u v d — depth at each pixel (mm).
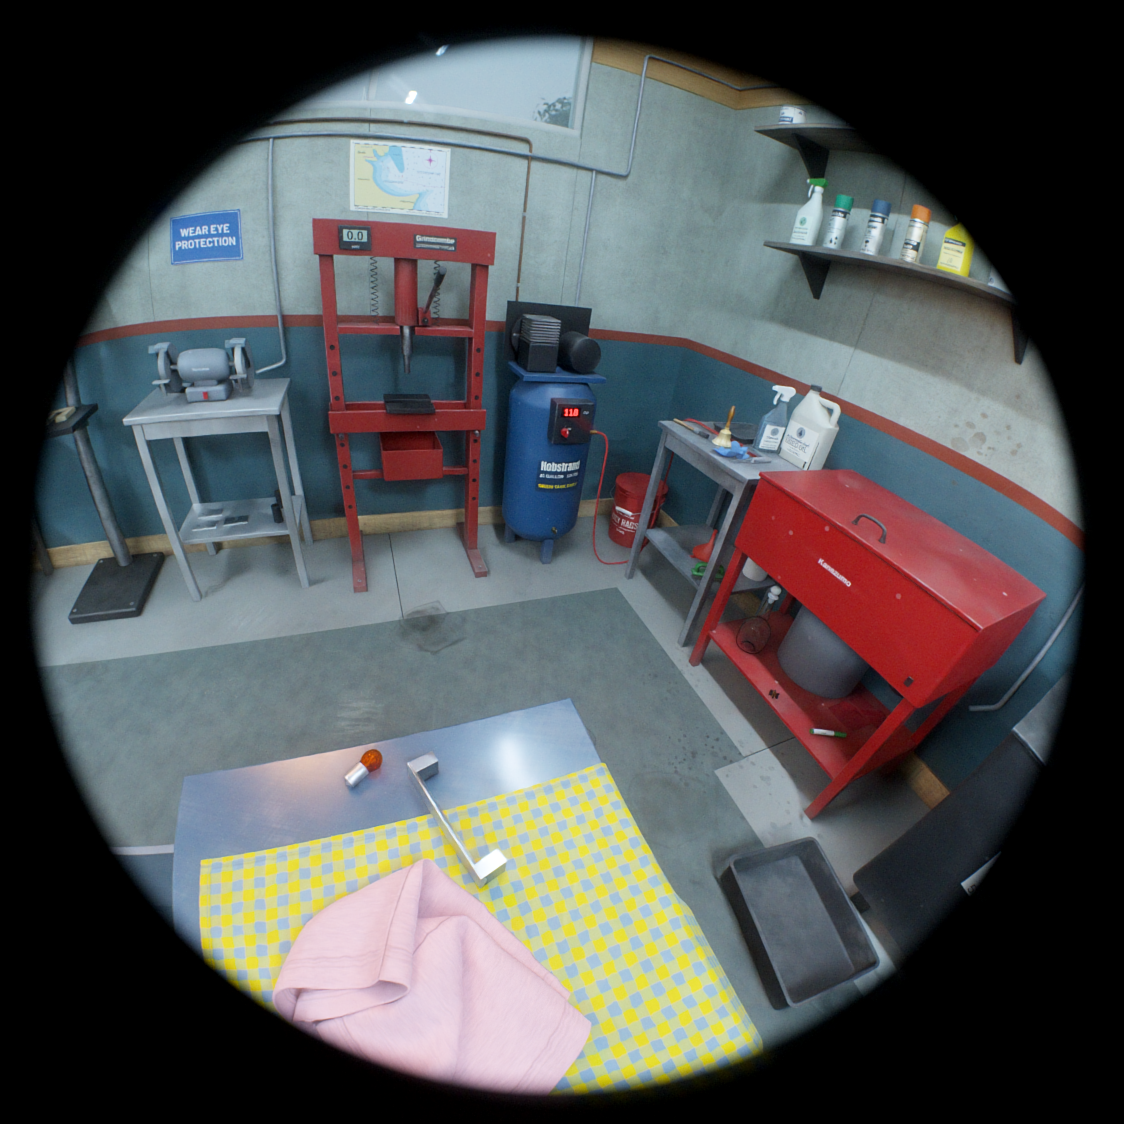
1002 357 1164
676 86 1746
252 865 383
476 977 329
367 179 1621
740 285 2122
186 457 1905
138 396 1731
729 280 2181
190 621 1826
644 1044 310
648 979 354
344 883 387
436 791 477
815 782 1586
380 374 2091
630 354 2487
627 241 2127
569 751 538
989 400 1234
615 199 1992
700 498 2618
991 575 1144
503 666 1874
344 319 1900
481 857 427
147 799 1205
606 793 496
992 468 1262
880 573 1164
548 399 1989
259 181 1477
